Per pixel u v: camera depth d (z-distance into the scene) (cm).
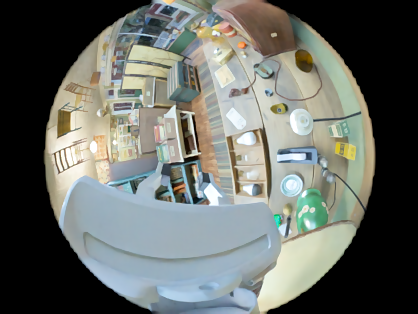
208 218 5.8
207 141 174.1
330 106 10.8
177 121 153.4
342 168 10.2
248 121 37.6
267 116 31.4
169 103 184.9
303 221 14.0
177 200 181.0
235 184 44.9
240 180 44.0
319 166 19.3
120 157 500.8
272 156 33.3
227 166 153.5
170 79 139.6
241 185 43.7
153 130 158.1
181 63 124.2
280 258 7.0
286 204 29.5
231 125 43.7
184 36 111.7
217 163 166.9
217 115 147.4
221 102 44.4
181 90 138.5
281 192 31.9
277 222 30.0
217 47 34.0
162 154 160.0
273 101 28.0
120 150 502.3
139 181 129.0
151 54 96.9
